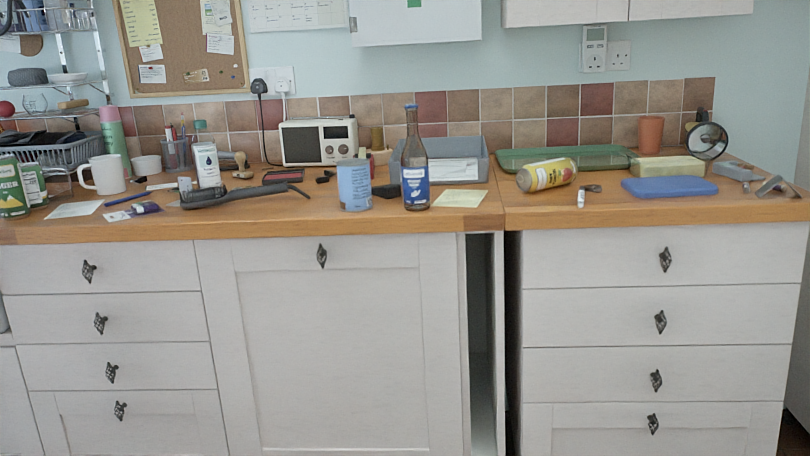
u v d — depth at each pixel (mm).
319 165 1879
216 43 1898
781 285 1366
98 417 1613
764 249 1344
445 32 1707
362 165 1374
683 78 1843
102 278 1479
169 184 1774
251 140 1986
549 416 1509
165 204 1561
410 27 1710
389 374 1512
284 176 1727
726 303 1388
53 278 1488
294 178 1700
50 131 2025
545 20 1587
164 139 1948
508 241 1787
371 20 1712
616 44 1819
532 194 1460
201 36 1896
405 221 1356
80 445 1644
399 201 1466
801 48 1795
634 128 1889
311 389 1541
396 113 1927
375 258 1414
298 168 1888
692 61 1827
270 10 1862
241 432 1585
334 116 1889
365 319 1471
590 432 1524
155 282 1472
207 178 1615
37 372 1574
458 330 1454
